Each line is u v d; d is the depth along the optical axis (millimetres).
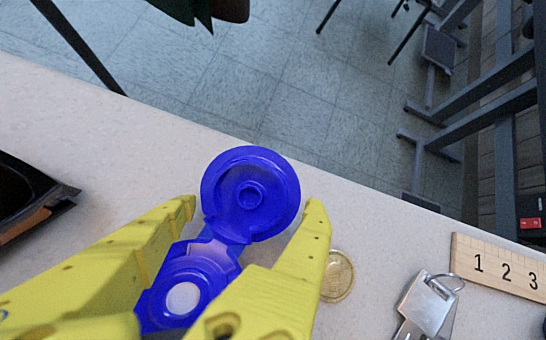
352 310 132
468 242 167
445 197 1363
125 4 1040
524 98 916
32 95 111
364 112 1327
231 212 103
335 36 1408
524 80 1310
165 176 119
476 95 1203
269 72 1190
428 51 1475
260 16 1263
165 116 126
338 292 130
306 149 1145
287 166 101
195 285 94
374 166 1253
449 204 1359
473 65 1732
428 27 1541
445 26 1687
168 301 90
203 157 127
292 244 80
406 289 146
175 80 1023
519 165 1167
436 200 1334
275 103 1155
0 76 109
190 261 95
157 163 119
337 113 1263
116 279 64
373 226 150
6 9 898
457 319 153
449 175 1420
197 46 1098
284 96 1182
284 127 1137
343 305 131
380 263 145
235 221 104
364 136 1283
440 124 1464
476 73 1673
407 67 1551
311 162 1136
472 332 154
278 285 52
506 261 174
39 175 89
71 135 111
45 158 106
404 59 1562
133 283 72
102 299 59
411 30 1272
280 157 100
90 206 106
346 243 141
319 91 1262
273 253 126
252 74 1155
